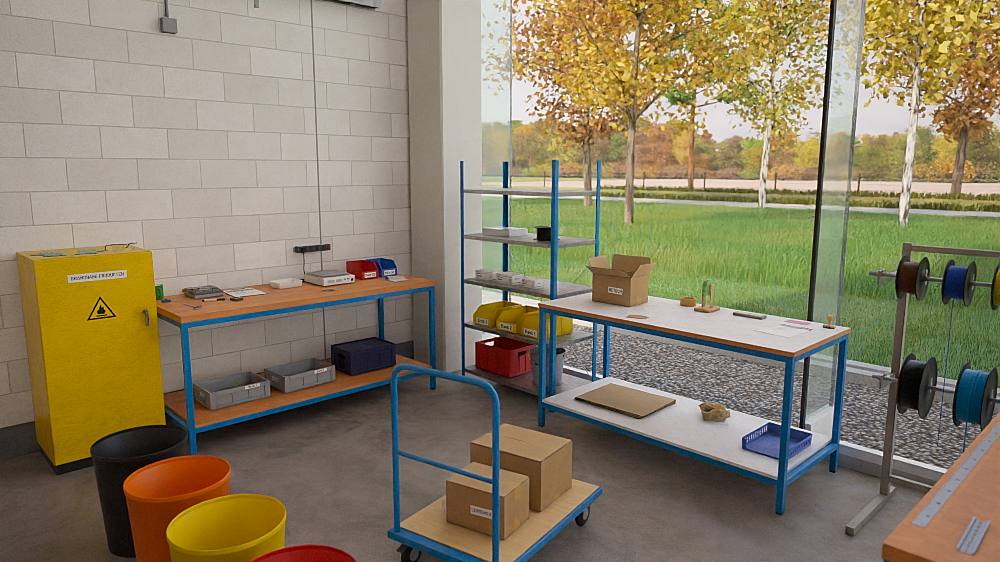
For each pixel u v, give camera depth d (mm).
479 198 5881
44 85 4036
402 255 5984
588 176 31387
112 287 3951
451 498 2991
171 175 4584
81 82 4164
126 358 4047
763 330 3762
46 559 3066
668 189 40536
